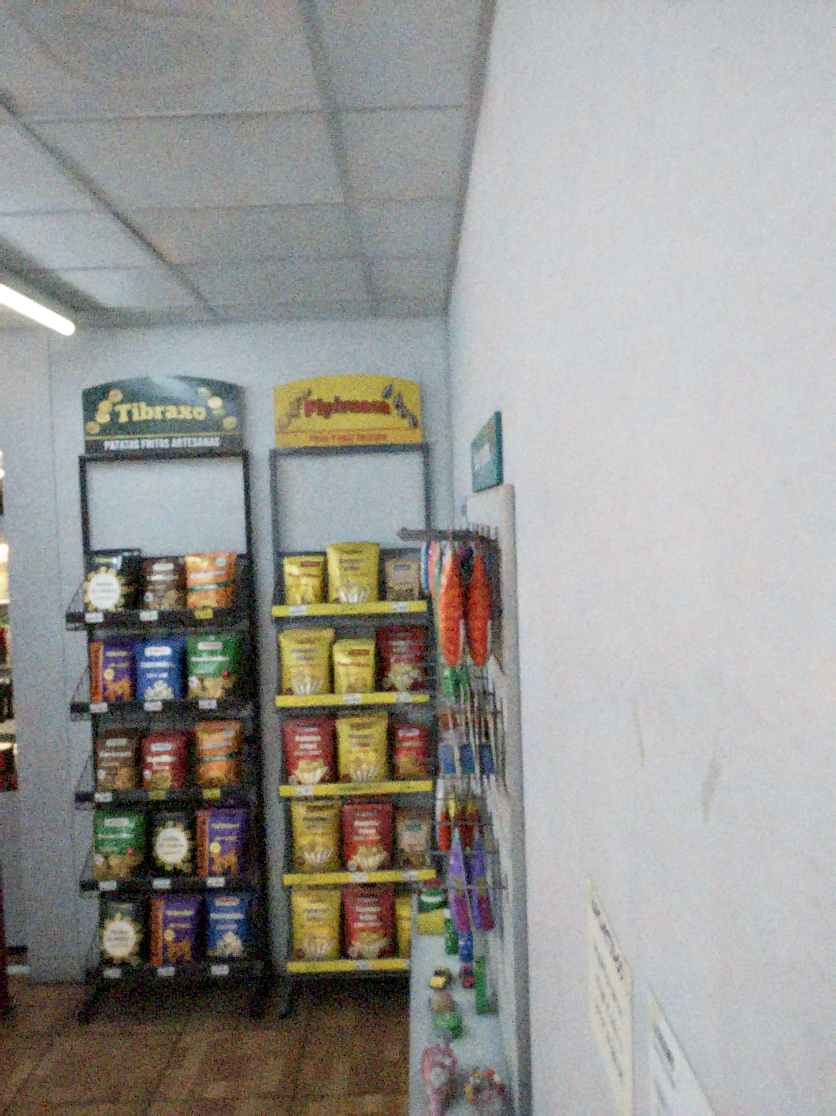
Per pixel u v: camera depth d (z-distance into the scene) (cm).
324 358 413.0
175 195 251.8
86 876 422.2
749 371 45.8
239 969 386.7
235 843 395.8
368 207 267.3
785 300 41.1
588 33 82.1
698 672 56.1
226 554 394.4
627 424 72.6
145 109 198.4
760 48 42.8
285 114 202.0
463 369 303.0
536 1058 153.4
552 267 107.7
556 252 104.4
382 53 177.7
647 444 66.5
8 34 165.7
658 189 61.2
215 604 389.6
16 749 420.0
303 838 400.8
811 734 39.9
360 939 394.5
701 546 54.7
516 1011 162.2
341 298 379.1
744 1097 50.1
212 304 379.7
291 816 421.2
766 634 44.8
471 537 190.0
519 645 158.6
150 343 412.6
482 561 166.5
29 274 326.1
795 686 41.5
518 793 160.6
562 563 108.0
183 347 412.7
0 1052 369.1
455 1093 182.3
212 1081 345.9
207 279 341.9
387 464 414.9
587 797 96.4
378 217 276.7
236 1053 363.7
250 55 176.6
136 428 409.0
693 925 58.9
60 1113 329.5
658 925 68.0
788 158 40.2
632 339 69.9
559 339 104.5
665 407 61.4
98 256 306.7
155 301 372.8
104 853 393.3
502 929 190.8
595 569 87.8
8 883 453.7
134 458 410.0
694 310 54.4
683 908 61.1
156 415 408.8
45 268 318.8
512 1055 176.3
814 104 37.4
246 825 410.7
